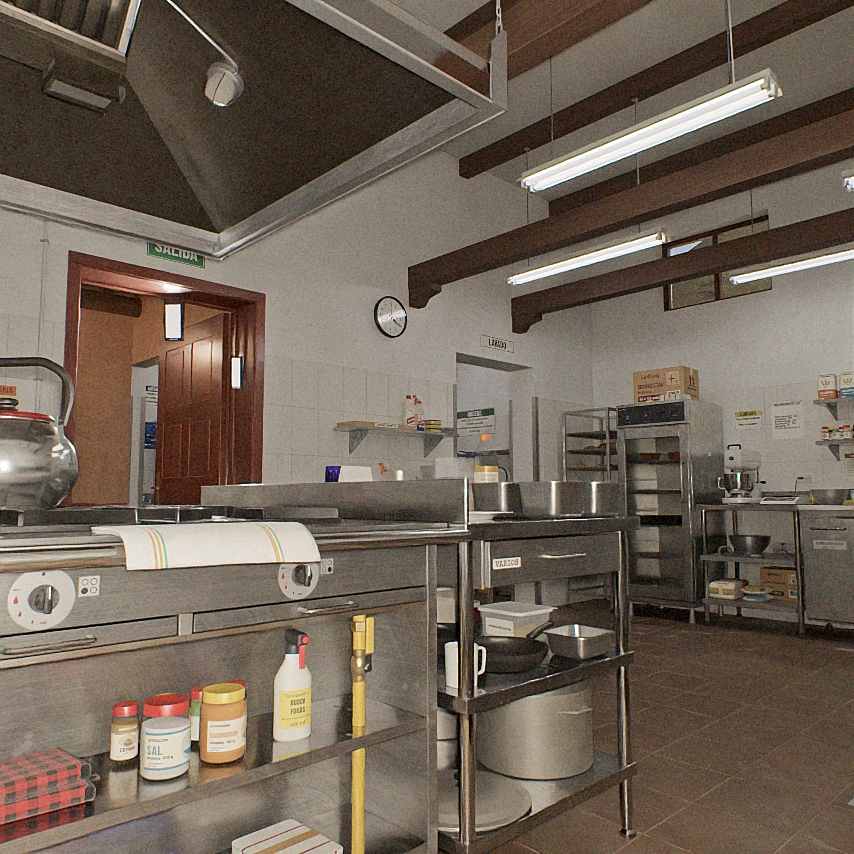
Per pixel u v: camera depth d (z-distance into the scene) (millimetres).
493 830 1601
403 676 1628
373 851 1497
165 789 1177
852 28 4125
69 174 2228
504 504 1997
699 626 5207
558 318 6519
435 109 1793
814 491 4819
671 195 3716
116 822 1102
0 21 1486
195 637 1210
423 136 1770
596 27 2313
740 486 5227
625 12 2242
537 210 6407
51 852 1278
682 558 5472
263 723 1520
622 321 6631
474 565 1652
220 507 1937
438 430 5034
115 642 1119
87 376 5802
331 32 1683
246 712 1459
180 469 4838
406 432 4783
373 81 1774
